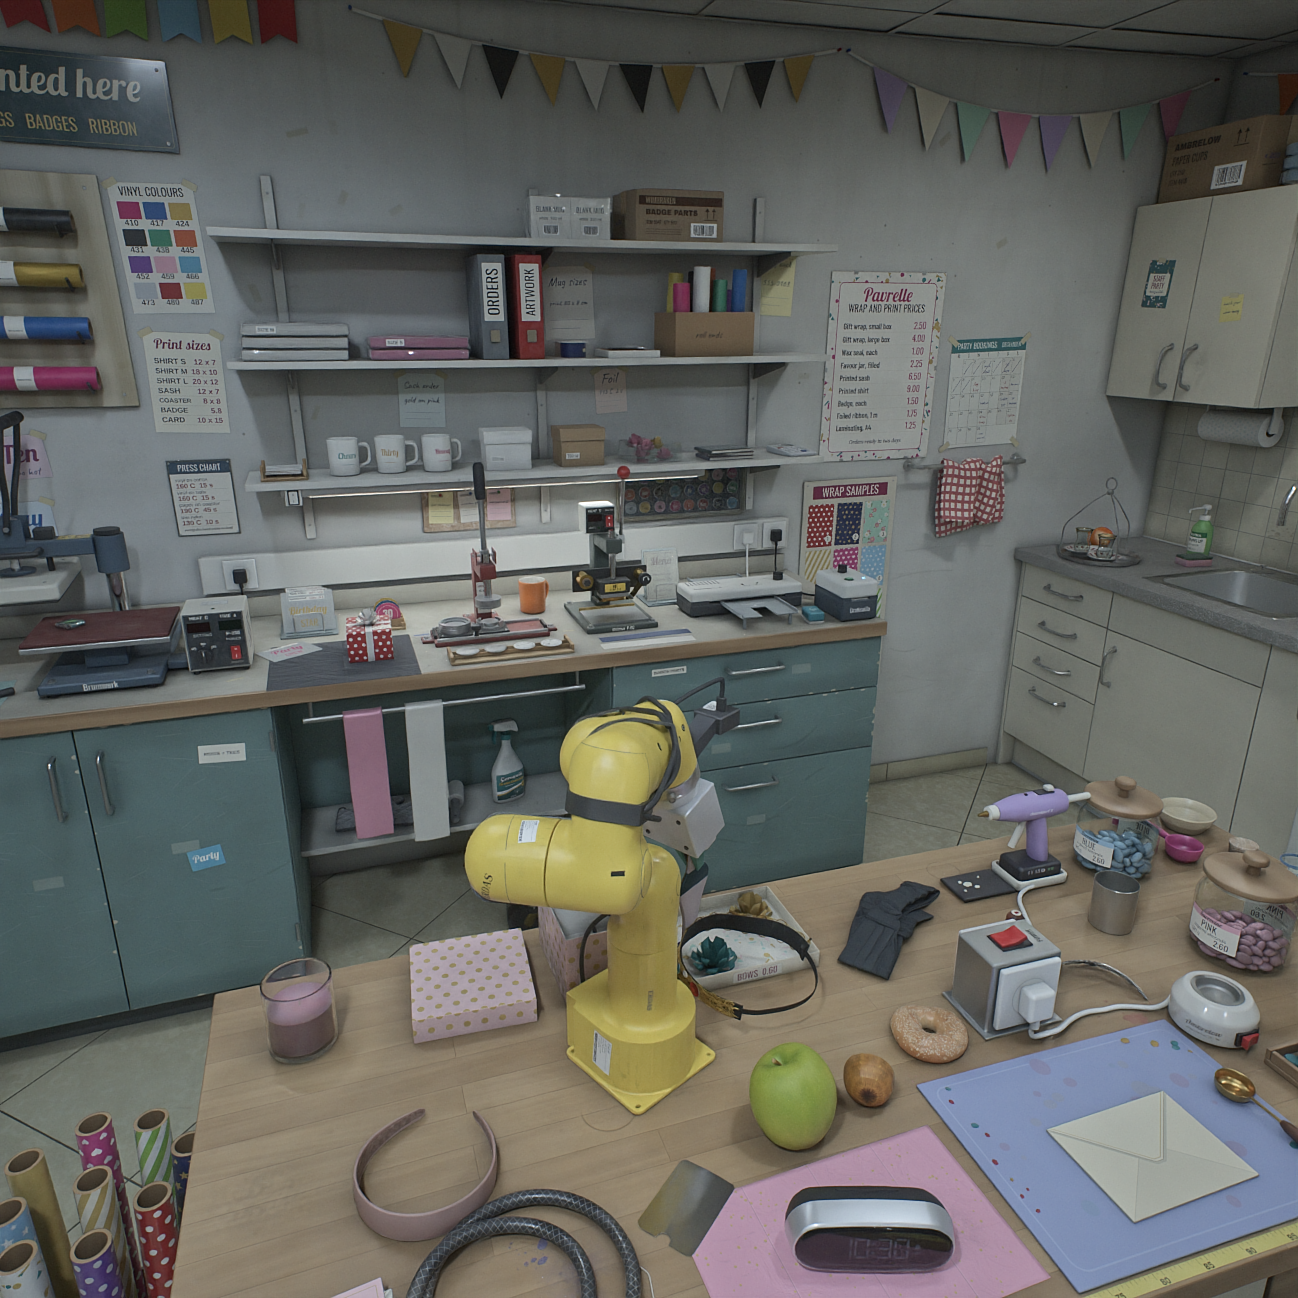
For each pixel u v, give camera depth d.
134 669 2.289
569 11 2.585
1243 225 2.962
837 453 3.246
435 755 2.496
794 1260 0.903
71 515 2.583
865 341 3.149
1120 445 3.618
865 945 1.309
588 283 2.815
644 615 2.737
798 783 2.853
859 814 2.965
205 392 2.589
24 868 2.221
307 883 2.893
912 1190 0.902
